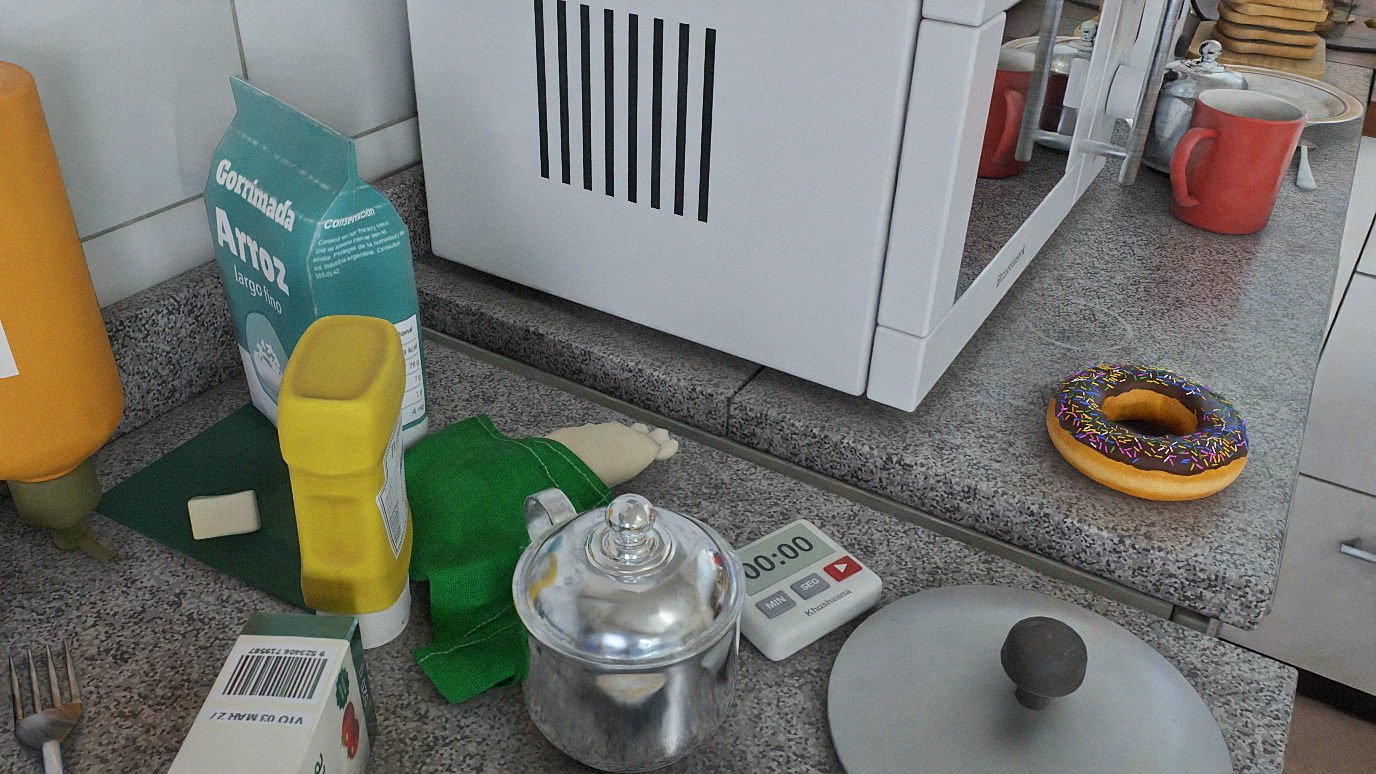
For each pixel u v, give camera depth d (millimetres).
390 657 480
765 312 619
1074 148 781
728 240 609
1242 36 1252
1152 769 419
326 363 413
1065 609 500
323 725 373
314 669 386
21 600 501
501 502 534
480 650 472
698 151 593
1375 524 1415
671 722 401
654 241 638
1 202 414
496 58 638
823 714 462
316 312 511
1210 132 817
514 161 667
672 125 594
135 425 615
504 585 506
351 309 522
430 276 748
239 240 546
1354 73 1278
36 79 528
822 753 445
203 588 512
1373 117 1193
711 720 416
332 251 502
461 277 749
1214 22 1391
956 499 578
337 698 387
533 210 677
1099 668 461
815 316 602
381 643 484
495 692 466
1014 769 415
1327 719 1619
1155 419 609
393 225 521
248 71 632
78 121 553
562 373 695
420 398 576
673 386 649
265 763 352
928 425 615
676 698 395
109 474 582
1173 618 543
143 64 574
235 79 551
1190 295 766
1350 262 1291
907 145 528
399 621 487
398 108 746
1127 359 686
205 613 498
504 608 500
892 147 533
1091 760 419
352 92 706
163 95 590
